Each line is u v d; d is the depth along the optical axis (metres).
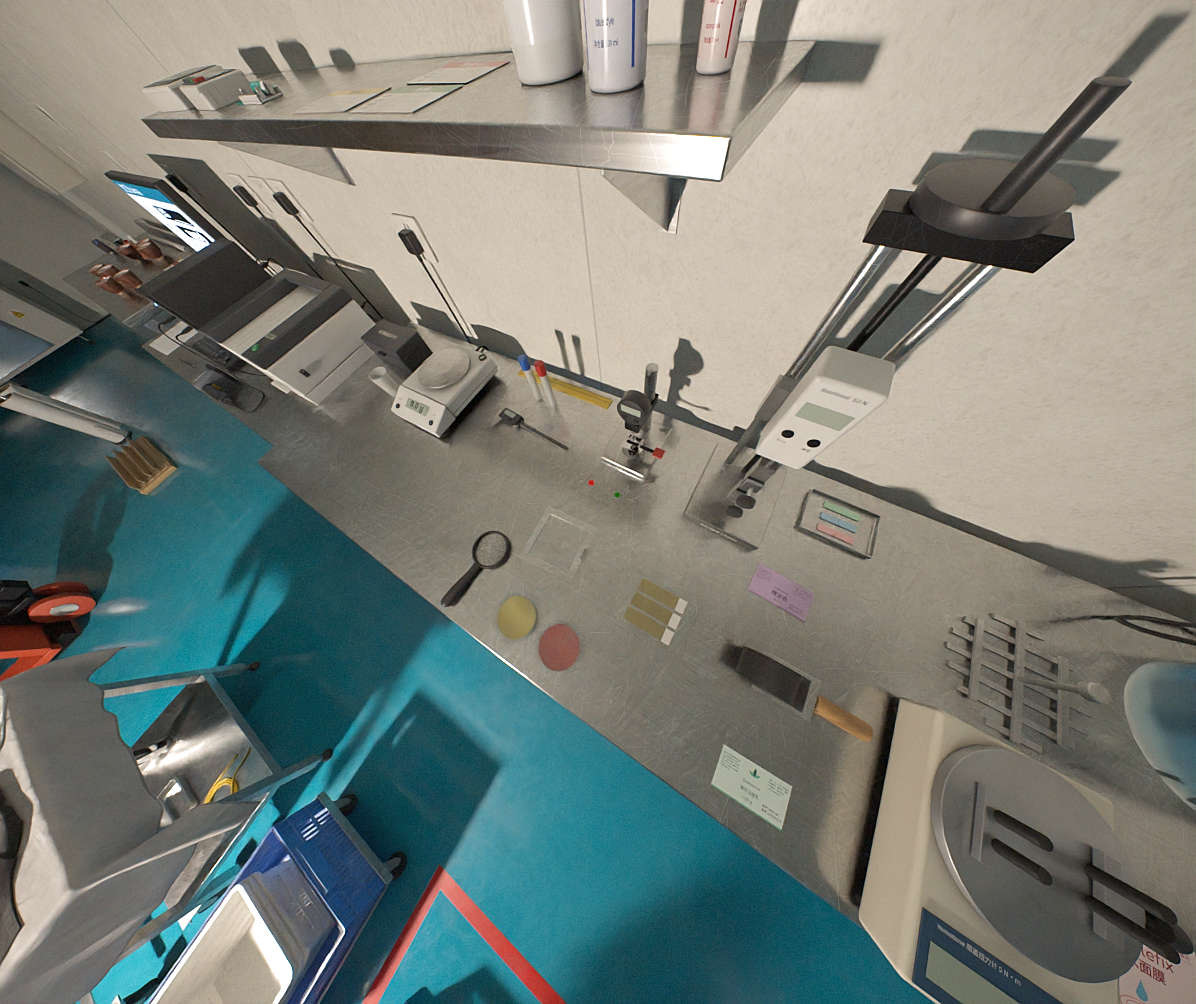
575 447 0.637
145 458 1.848
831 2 0.190
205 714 1.044
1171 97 0.161
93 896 0.578
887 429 0.434
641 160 0.174
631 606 0.494
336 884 0.794
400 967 0.866
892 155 0.231
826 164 0.253
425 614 1.310
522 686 1.155
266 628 1.359
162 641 1.386
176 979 0.687
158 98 0.382
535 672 0.468
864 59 0.202
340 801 1.007
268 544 1.551
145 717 1.247
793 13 0.201
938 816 0.299
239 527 1.619
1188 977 0.279
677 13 0.225
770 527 0.523
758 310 0.389
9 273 2.474
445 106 0.228
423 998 0.835
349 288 0.978
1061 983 0.252
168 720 1.048
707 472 0.553
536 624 0.498
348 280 0.931
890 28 0.188
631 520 0.556
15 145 1.280
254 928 0.818
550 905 0.892
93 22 0.529
